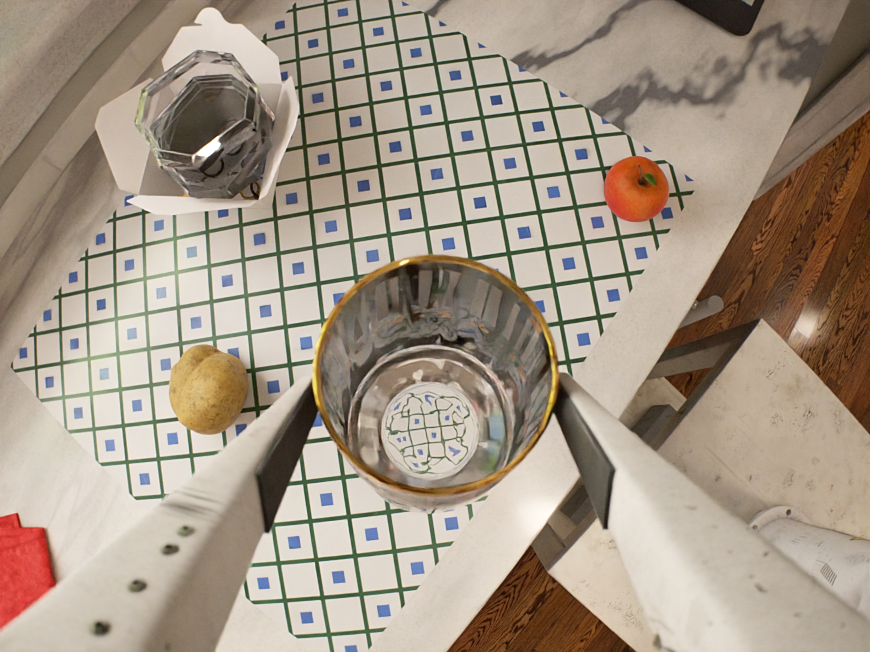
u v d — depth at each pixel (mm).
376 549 493
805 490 660
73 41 467
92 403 526
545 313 522
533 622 1316
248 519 95
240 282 540
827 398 679
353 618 483
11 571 486
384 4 586
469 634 1318
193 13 593
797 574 65
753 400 684
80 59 494
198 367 476
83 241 557
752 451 674
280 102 495
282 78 576
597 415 125
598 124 551
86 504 510
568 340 517
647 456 104
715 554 72
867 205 1453
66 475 516
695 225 530
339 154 557
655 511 85
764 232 1453
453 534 493
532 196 541
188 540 78
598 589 656
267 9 594
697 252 526
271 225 548
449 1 584
